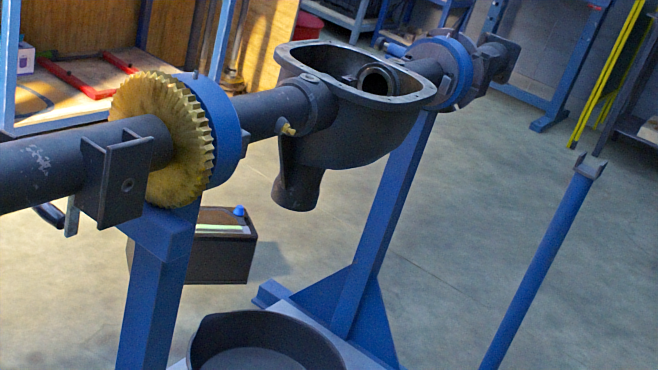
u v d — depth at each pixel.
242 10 3.266
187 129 0.859
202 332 1.654
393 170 1.676
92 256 2.045
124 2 3.113
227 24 2.930
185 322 1.900
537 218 3.151
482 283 2.510
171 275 1.034
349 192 2.873
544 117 4.467
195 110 0.853
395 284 2.350
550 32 4.740
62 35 2.928
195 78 0.906
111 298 1.905
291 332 1.769
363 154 1.215
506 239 2.878
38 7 2.771
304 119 1.119
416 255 2.561
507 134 4.114
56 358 1.664
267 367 1.727
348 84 1.364
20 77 2.625
